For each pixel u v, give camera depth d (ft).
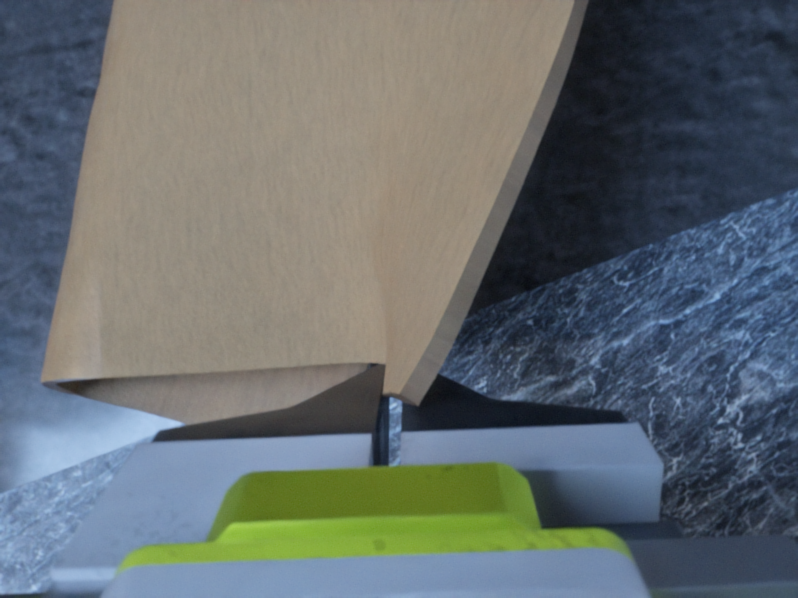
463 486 0.235
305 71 0.590
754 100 0.769
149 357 0.621
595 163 0.773
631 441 0.326
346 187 0.585
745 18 0.788
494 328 0.750
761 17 0.787
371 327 0.590
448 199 0.433
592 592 0.198
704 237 0.748
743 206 0.748
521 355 0.742
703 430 0.711
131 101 0.643
